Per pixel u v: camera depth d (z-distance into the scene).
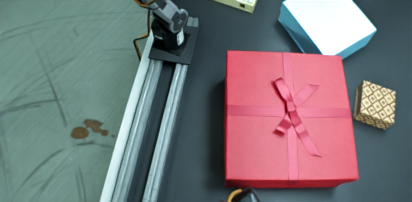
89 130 1.662
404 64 0.888
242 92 0.719
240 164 0.649
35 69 1.838
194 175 0.768
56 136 1.650
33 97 1.755
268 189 0.748
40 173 1.561
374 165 0.760
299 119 0.683
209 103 0.849
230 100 0.711
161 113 0.840
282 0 0.997
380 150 0.777
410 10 0.982
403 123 0.806
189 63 0.860
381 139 0.790
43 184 1.536
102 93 1.754
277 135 0.673
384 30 0.944
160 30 0.818
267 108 0.700
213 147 0.797
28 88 1.782
